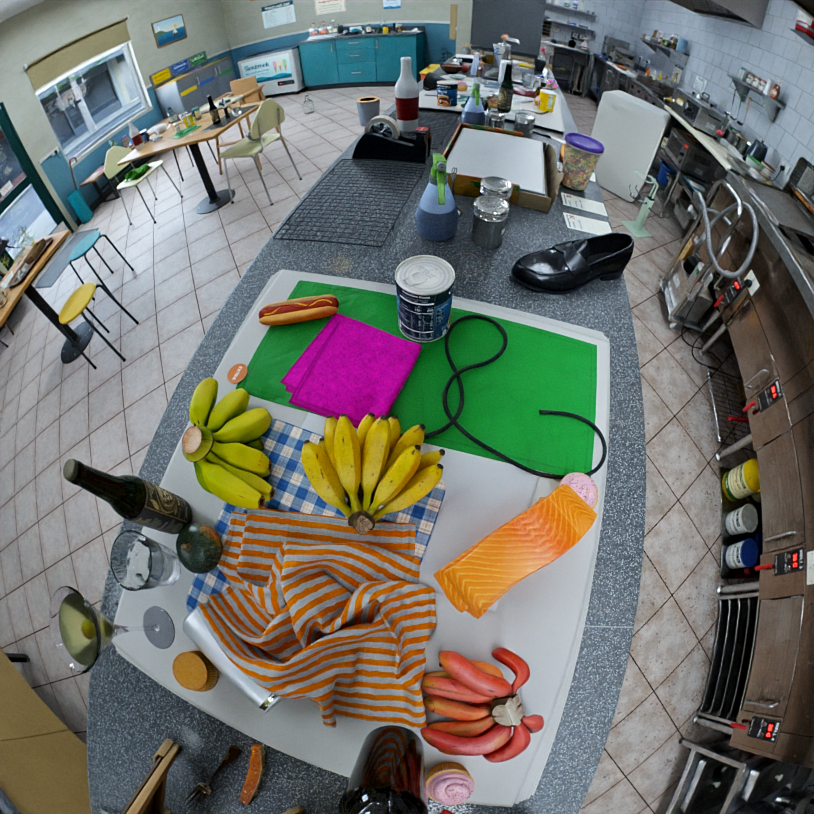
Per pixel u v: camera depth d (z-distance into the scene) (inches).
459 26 91.26
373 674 14.55
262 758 11.68
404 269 20.61
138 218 97.53
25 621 35.88
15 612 36.06
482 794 11.02
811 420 29.94
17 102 38.09
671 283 68.36
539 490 19.06
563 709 13.45
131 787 8.53
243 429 18.56
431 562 17.41
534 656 14.93
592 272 25.26
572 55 149.33
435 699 13.51
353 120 124.23
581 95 169.35
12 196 61.64
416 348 22.76
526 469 19.34
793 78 27.64
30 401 61.70
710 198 48.20
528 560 13.43
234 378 22.32
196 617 13.68
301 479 19.32
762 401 41.90
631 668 39.51
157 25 77.96
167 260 82.16
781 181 49.94
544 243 29.05
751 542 42.20
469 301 25.31
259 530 17.46
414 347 22.79
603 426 20.74
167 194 103.76
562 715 13.35
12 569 40.79
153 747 10.91
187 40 103.83
